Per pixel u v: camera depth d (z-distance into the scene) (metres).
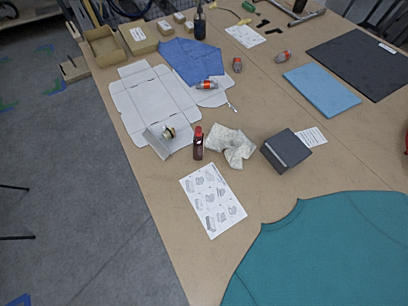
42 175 1.550
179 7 2.341
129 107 0.785
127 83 0.854
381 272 0.498
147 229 1.343
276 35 1.031
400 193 0.599
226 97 0.808
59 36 2.512
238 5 1.192
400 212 0.571
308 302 0.469
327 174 0.637
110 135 1.736
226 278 0.498
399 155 0.670
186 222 0.567
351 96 0.793
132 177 1.535
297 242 0.533
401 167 0.647
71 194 1.471
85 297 1.158
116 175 1.545
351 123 0.739
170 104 0.791
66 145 1.688
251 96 0.813
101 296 1.160
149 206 0.590
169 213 0.580
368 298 0.472
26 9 2.421
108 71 0.899
